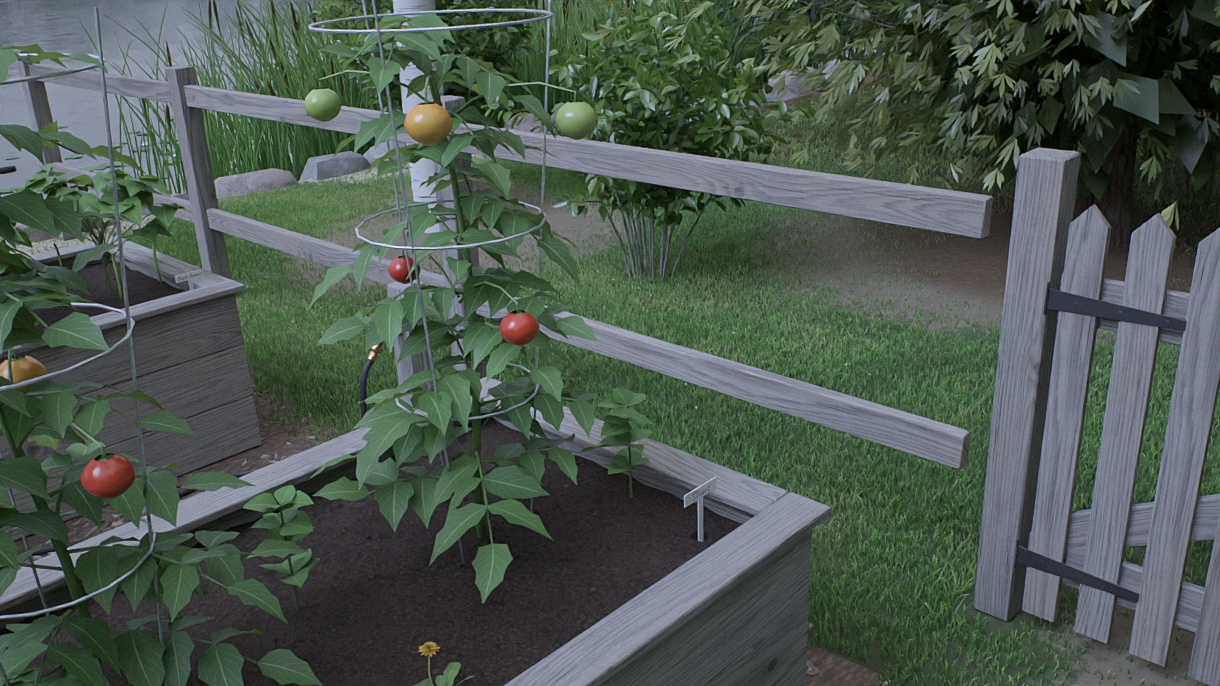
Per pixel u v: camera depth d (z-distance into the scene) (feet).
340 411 12.010
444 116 4.674
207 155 15.126
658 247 17.653
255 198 22.150
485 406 6.206
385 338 5.450
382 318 5.525
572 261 5.555
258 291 16.334
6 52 3.536
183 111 14.730
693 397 11.850
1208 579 6.789
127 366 10.009
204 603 5.834
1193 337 6.421
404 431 5.375
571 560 6.092
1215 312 6.293
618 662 4.907
